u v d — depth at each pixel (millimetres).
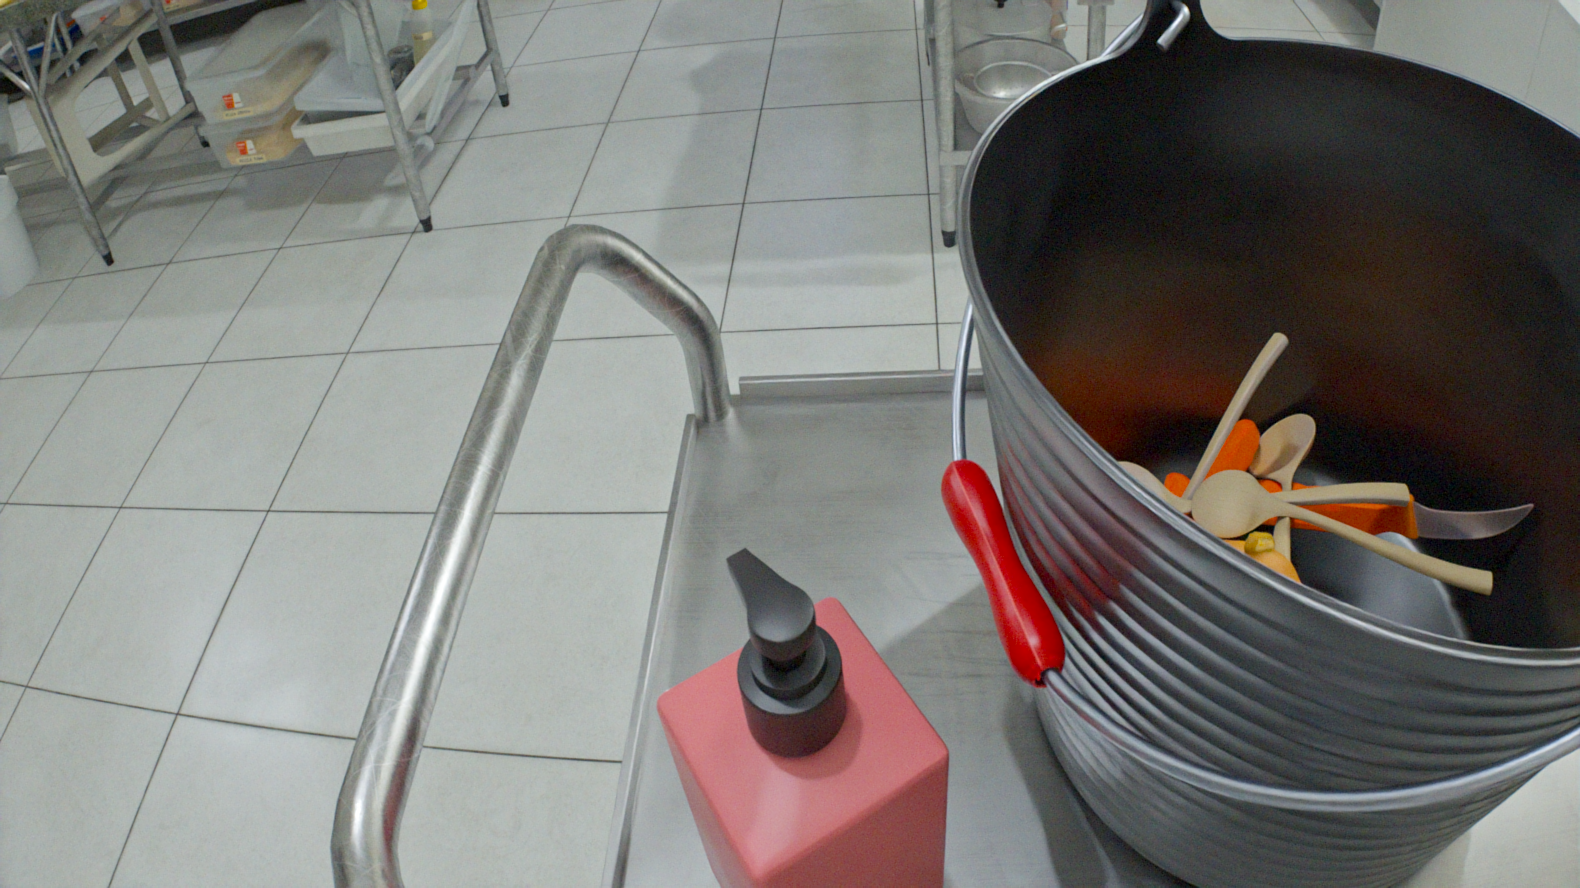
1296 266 494
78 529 1893
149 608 1714
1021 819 433
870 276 2168
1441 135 422
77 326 2495
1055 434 279
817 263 2222
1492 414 433
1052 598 347
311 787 1427
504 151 2782
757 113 2745
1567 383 382
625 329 2136
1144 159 469
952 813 439
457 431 1972
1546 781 389
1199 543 242
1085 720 316
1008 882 412
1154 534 257
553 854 1331
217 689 1570
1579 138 358
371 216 2635
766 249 2281
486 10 2796
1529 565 403
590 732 1468
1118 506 266
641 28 3284
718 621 530
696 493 596
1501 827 380
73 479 2015
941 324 2033
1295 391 526
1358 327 490
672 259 2296
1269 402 535
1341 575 491
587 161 2671
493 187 2643
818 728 312
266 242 2633
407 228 2558
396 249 2492
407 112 2468
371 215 2639
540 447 1912
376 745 326
